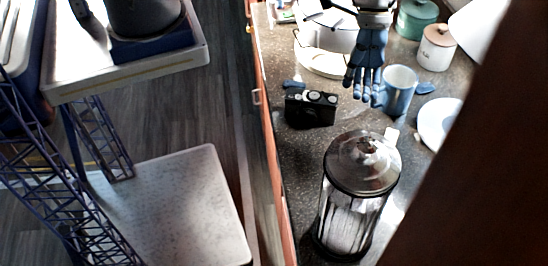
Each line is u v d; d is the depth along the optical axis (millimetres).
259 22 1157
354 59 703
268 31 1128
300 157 844
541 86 73
